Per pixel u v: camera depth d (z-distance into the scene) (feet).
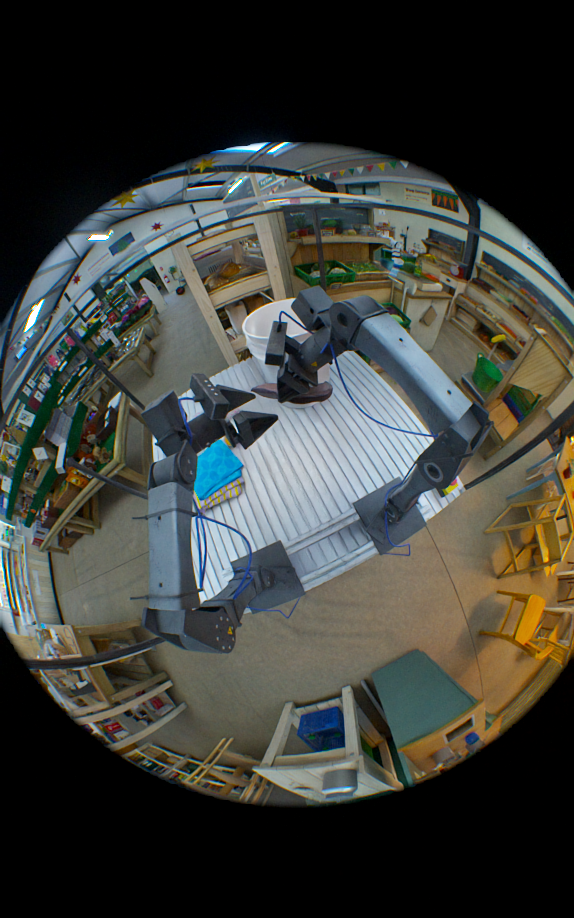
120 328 8.384
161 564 0.679
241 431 1.121
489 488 4.368
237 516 2.363
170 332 10.455
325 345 0.978
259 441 2.669
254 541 2.273
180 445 1.016
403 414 2.515
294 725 2.511
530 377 2.038
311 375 1.215
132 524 5.655
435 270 5.802
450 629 3.302
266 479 2.471
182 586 0.649
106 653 0.627
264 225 1.396
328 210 2.004
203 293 2.154
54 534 4.029
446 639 3.213
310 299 0.852
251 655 3.885
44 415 2.148
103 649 2.865
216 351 8.082
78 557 5.561
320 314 0.881
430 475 0.880
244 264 2.959
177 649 4.017
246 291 2.491
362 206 0.667
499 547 3.723
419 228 4.140
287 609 4.271
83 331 4.439
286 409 2.788
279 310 2.077
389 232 6.150
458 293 5.328
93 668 1.468
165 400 0.892
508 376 2.663
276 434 2.668
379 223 5.624
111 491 6.347
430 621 3.548
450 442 0.644
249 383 3.144
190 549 0.798
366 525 1.979
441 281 5.637
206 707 3.110
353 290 3.976
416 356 0.663
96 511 5.864
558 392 1.330
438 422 0.681
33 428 1.879
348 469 2.367
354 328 0.731
